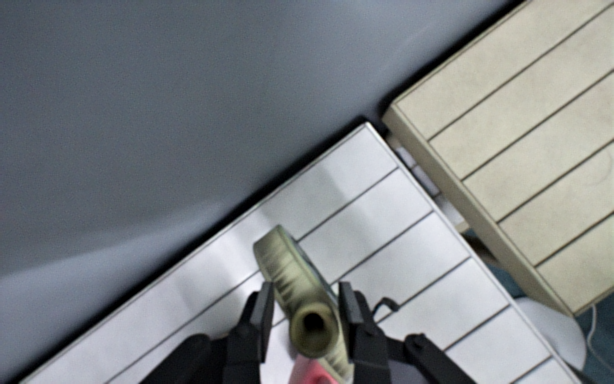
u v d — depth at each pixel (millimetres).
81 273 218
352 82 242
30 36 63
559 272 310
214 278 358
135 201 170
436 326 321
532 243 316
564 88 325
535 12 336
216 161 198
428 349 95
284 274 158
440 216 331
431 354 93
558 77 327
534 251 315
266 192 447
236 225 360
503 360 310
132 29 76
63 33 66
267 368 340
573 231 312
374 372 80
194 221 307
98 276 254
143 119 111
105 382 368
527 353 307
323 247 344
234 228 360
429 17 224
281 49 130
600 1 328
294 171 445
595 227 310
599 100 320
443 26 274
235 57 114
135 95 97
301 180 354
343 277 339
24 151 88
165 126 124
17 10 57
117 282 322
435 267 326
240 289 352
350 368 152
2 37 60
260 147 233
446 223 329
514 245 319
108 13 69
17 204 106
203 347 97
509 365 309
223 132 166
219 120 150
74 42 70
